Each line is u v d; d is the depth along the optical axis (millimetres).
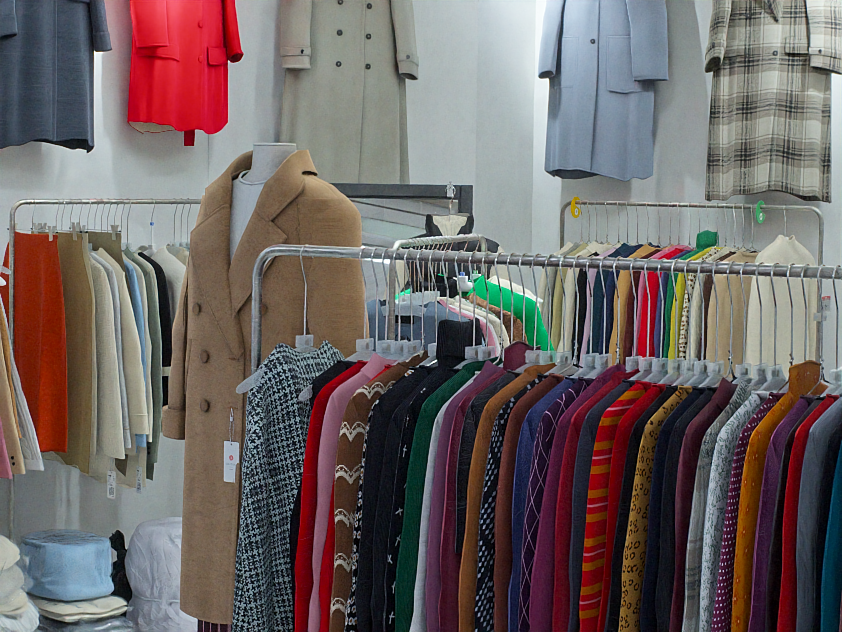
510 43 9041
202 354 5008
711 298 8224
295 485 3602
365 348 3612
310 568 3418
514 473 3204
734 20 8499
